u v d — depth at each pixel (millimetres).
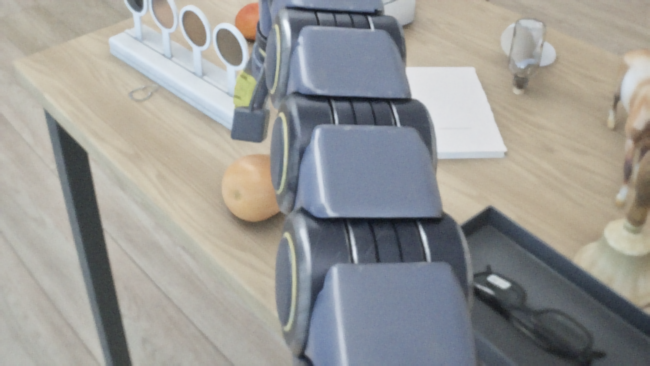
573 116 868
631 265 604
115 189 1814
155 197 731
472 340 224
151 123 843
